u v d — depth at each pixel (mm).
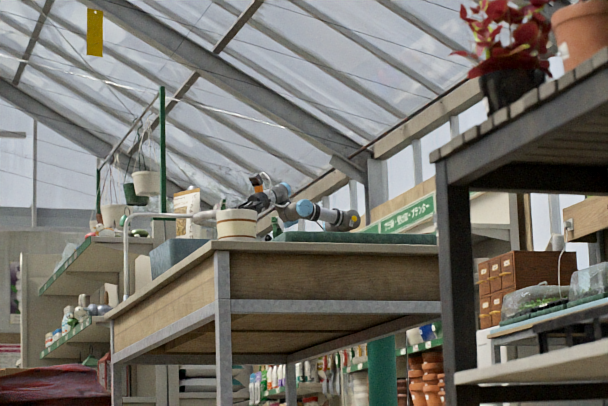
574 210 6415
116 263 7003
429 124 8758
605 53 1841
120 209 7565
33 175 12011
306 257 3891
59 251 11915
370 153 9688
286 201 5344
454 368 2296
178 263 4118
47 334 8050
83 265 7037
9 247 11787
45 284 7791
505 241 7394
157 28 9391
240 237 3880
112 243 6417
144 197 7059
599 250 6513
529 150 2125
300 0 8412
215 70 9459
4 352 11580
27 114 12030
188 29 9465
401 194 9032
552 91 1984
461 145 2281
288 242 3831
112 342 5218
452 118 8570
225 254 3785
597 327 2145
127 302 4847
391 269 3962
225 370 3720
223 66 9482
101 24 7554
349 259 3929
